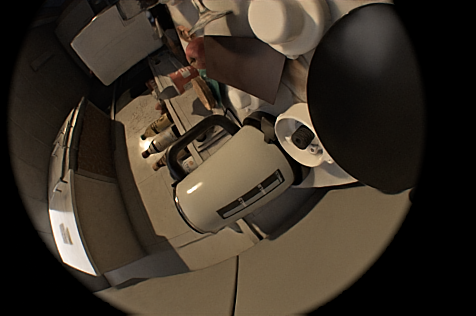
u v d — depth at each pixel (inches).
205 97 12.26
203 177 6.94
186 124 17.76
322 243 2.78
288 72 4.31
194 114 18.41
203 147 15.22
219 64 6.35
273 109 6.91
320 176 5.41
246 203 5.81
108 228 9.26
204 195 6.19
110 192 15.27
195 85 13.22
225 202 5.85
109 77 24.97
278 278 2.29
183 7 7.60
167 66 27.71
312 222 5.33
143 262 9.96
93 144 17.65
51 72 17.47
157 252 11.49
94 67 19.94
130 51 24.51
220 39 5.32
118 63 24.38
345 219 2.83
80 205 7.33
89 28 12.54
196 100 19.78
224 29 5.97
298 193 10.65
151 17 15.65
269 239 7.30
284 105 5.80
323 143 2.01
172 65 27.40
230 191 5.99
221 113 17.17
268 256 4.95
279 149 6.26
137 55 26.64
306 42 2.13
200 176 7.11
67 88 29.95
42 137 11.05
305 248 3.44
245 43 4.57
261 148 6.56
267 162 6.14
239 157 6.78
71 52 31.21
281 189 6.21
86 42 14.20
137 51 25.82
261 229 9.54
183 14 8.55
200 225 5.71
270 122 5.24
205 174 7.04
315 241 3.37
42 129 11.65
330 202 5.50
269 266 3.77
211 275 5.13
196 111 18.63
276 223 9.52
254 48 4.43
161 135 18.92
